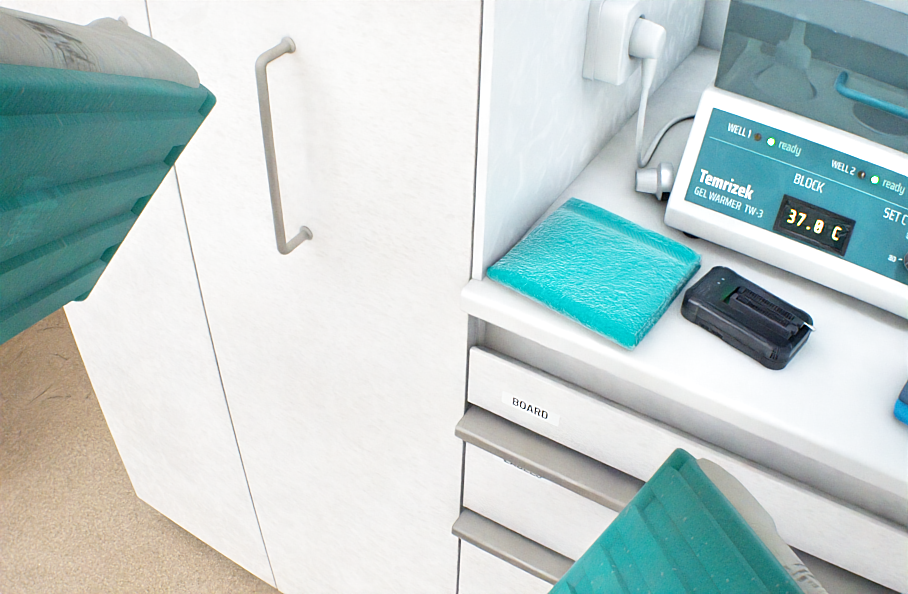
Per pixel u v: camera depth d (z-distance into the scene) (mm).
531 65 661
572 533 886
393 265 787
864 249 695
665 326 702
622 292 703
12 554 1620
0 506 1708
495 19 577
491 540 940
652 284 712
